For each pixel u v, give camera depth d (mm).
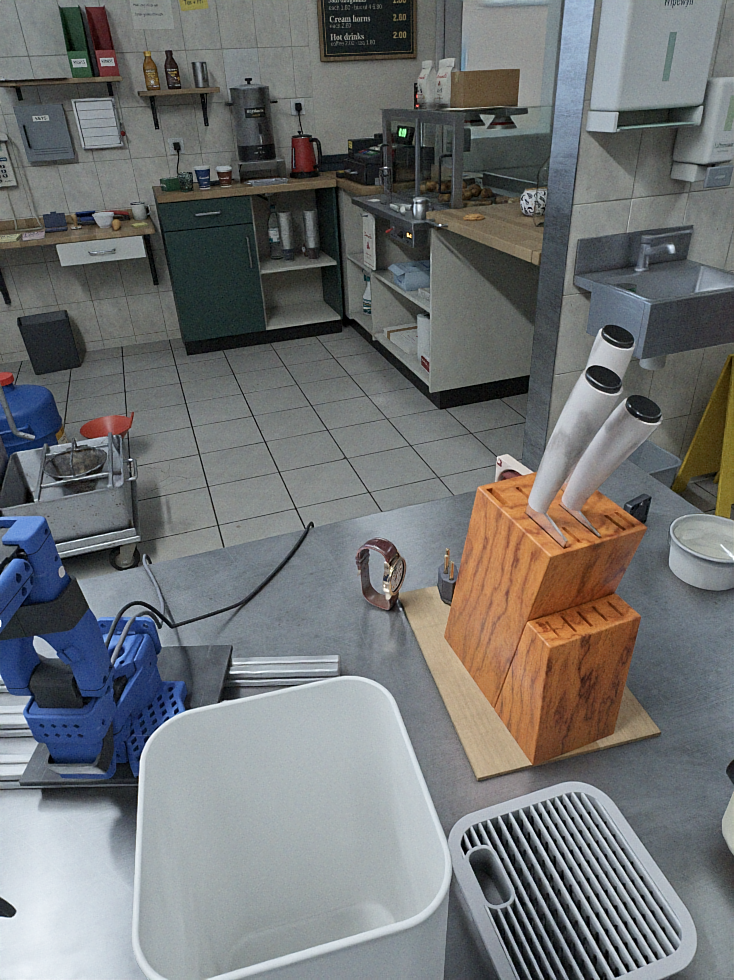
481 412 3199
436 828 277
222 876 405
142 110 3696
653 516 848
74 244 3519
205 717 337
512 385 3312
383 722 352
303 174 3875
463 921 452
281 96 3882
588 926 446
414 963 263
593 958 416
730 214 2033
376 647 674
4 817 532
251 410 3338
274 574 781
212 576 783
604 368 380
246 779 369
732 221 2048
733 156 1779
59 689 450
